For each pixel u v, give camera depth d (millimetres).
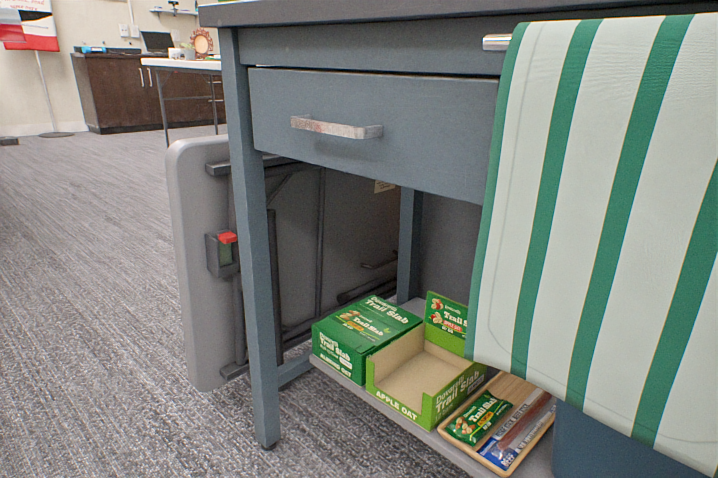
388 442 1026
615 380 347
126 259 1910
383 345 916
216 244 933
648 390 332
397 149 532
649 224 304
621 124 301
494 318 410
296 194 1102
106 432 1049
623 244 318
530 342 392
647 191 300
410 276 1204
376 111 540
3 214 2407
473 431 773
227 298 1062
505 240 382
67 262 1877
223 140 919
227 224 992
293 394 1165
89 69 4422
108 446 1012
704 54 267
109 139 4466
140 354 1314
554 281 361
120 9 4842
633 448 598
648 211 303
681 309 304
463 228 1123
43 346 1349
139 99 4796
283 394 1165
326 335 942
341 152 600
